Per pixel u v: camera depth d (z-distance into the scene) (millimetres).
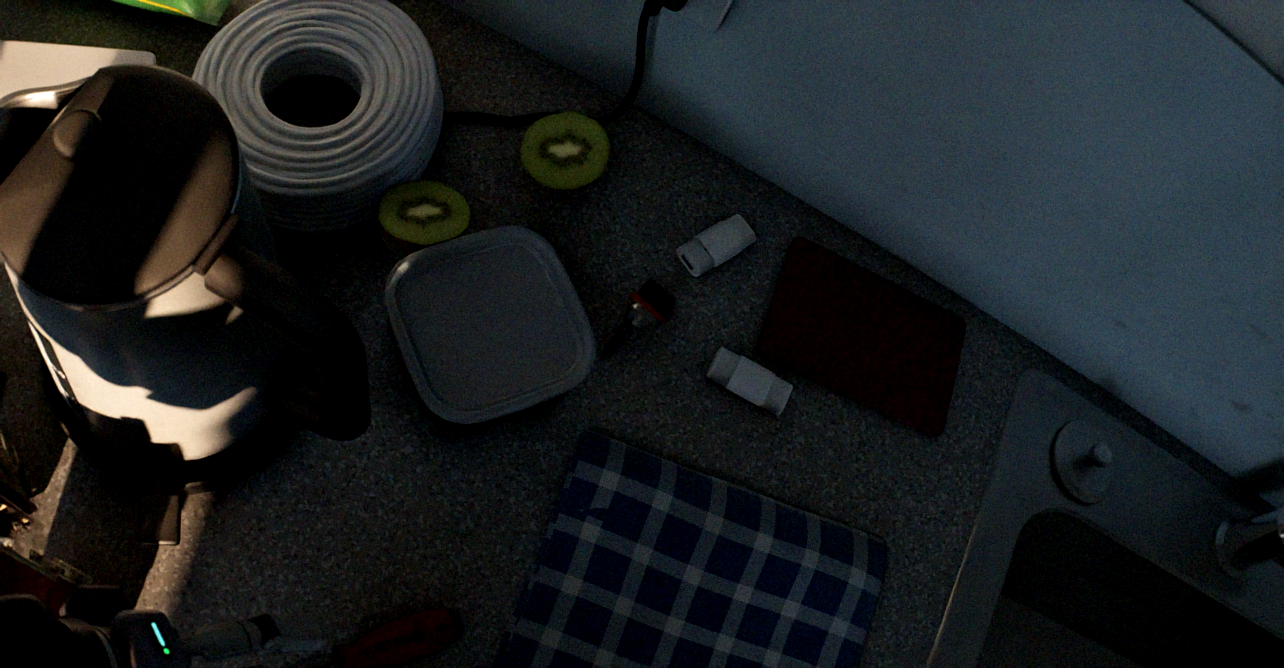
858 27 565
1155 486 715
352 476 561
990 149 596
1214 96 474
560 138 647
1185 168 526
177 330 390
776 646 582
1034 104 549
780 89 639
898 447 666
